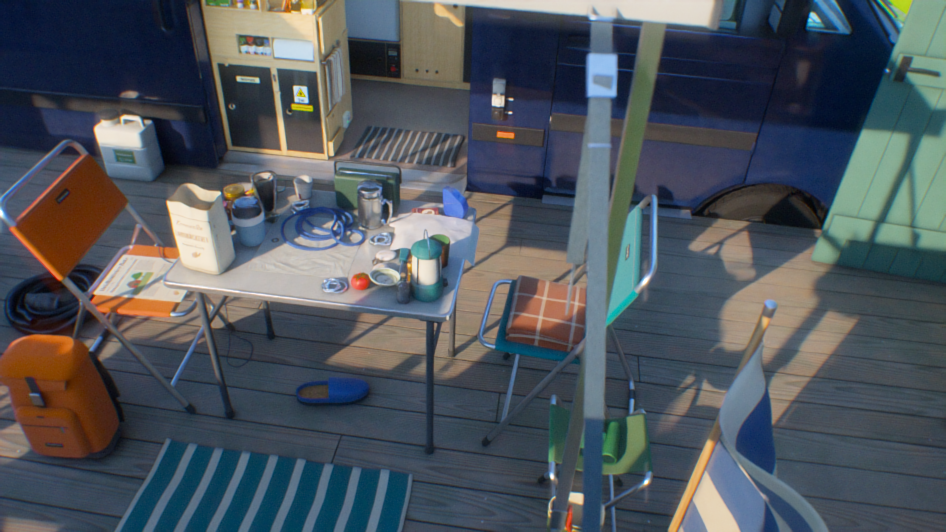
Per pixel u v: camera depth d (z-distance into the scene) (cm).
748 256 358.6
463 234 241.0
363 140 436.9
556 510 154.9
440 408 271.6
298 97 396.0
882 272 350.4
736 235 373.1
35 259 332.8
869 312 327.4
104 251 339.9
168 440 252.8
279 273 221.5
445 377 284.5
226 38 380.4
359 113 467.9
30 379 219.3
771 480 128.5
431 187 397.9
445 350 296.5
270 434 258.3
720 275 345.1
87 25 359.7
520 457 255.0
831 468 256.1
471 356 294.4
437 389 279.2
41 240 222.8
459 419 267.7
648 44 92.1
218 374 249.0
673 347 303.6
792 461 258.1
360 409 269.5
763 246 366.2
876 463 258.6
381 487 242.1
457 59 491.9
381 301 213.0
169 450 249.9
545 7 89.8
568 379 286.4
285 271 222.3
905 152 313.3
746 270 349.2
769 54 334.3
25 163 401.6
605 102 88.1
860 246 345.0
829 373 294.8
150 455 248.6
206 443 253.8
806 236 375.4
